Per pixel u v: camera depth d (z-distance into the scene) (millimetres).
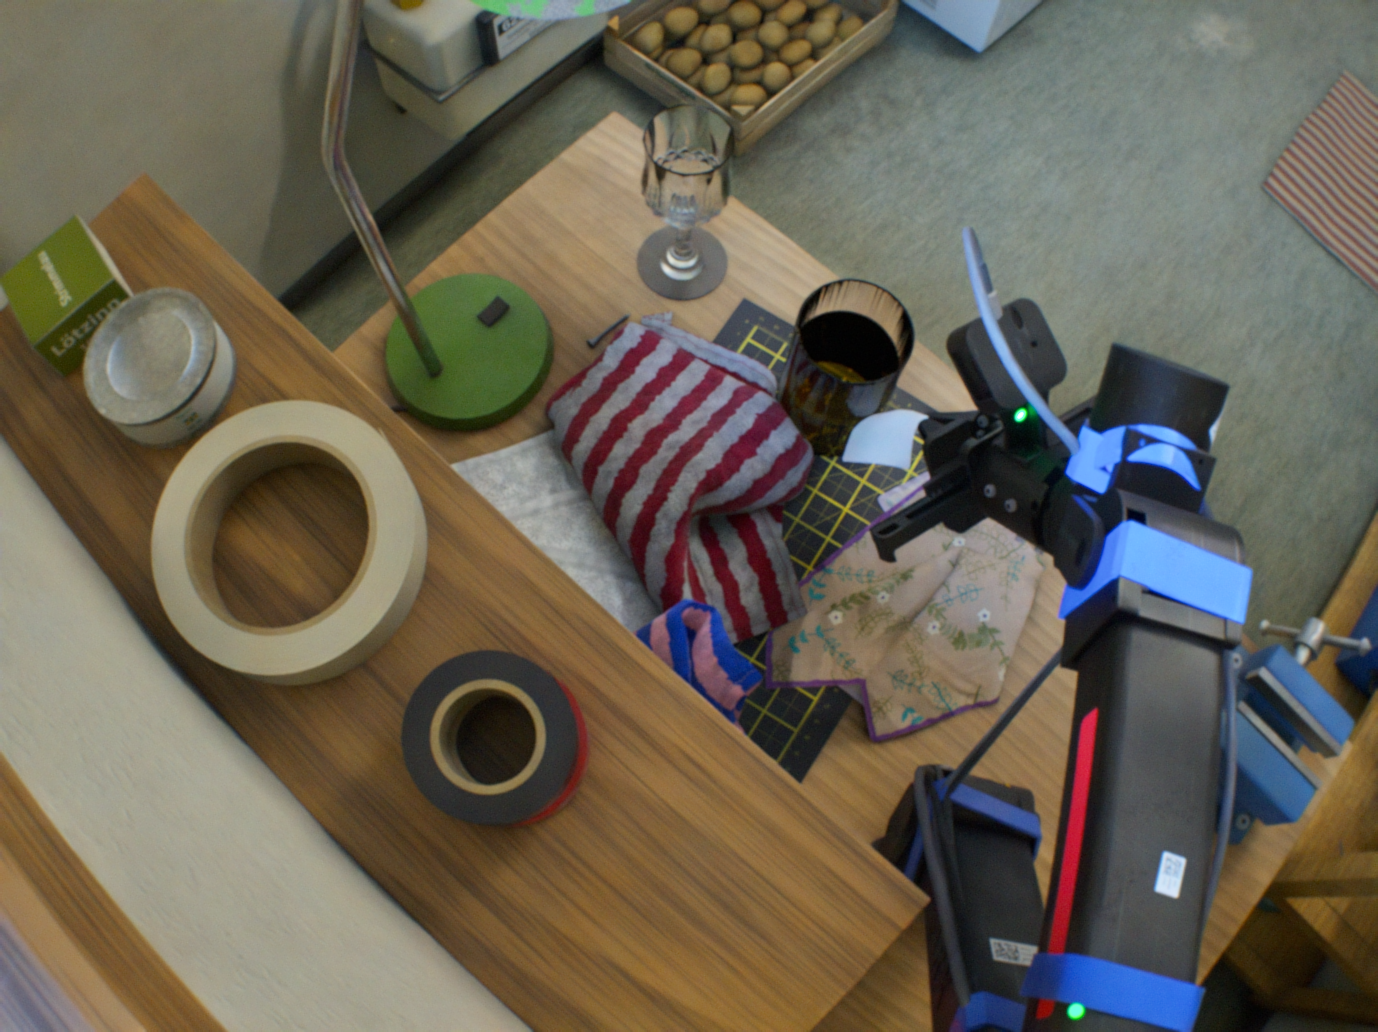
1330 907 1112
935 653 742
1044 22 2023
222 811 306
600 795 414
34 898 117
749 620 748
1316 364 1815
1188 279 1854
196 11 1142
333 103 484
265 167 1478
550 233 844
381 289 1807
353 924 322
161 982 129
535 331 798
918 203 1876
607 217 849
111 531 439
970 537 777
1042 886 712
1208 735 380
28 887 117
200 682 422
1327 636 713
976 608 744
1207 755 376
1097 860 356
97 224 483
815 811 414
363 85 1516
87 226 483
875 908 404
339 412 429
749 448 723
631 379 762
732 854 409
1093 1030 324
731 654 646
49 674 261
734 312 824
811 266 840
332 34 1375
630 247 841
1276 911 1435
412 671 426
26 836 129
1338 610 1578
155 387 429
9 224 1135
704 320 824
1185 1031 323
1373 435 1779
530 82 1513
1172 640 398
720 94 1872
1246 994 1499
